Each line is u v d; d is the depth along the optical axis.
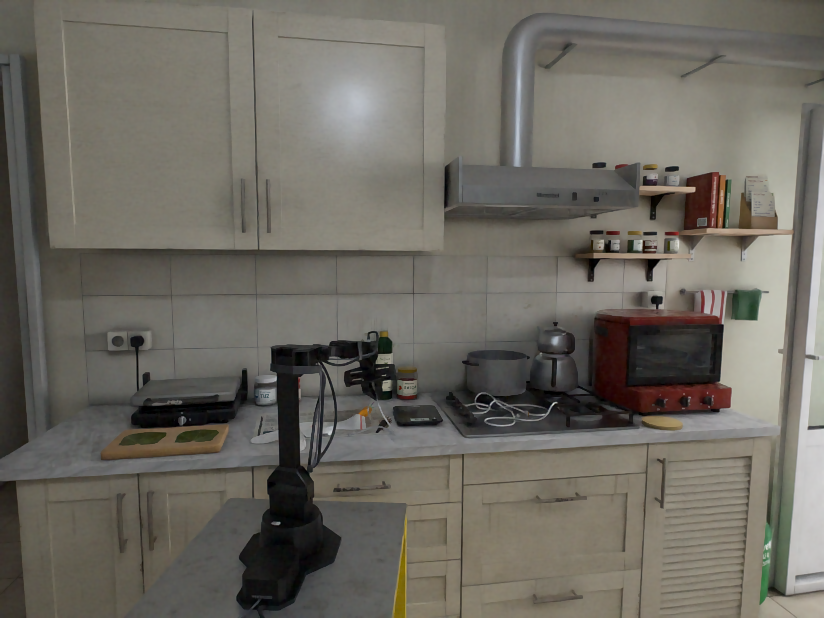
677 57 1.936
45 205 1.787
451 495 1.525
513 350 2.124
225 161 1.565
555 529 1.602
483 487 1.540
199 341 1.917
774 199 2.135
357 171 1.633
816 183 2.038
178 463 1.362
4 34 1.715
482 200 1.558
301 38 1.563
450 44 1.957
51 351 1.837
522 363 1.849
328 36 1.570
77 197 1.509
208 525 1.234
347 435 1.555
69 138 1.486
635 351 1.789
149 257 1.859
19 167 1.730
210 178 1.563
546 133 2.054
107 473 1.335
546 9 2.004
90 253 1.827
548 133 2.055
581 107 2.067
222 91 1.544
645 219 2.162
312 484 1.103
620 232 2.149
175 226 1.554
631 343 1.784
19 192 1.738
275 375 1.975
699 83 2.140
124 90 1.501
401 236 1.669
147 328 1.882
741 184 2.219
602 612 1.660
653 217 2.159
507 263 2.082
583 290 2.149
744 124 2.192
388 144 1.640
